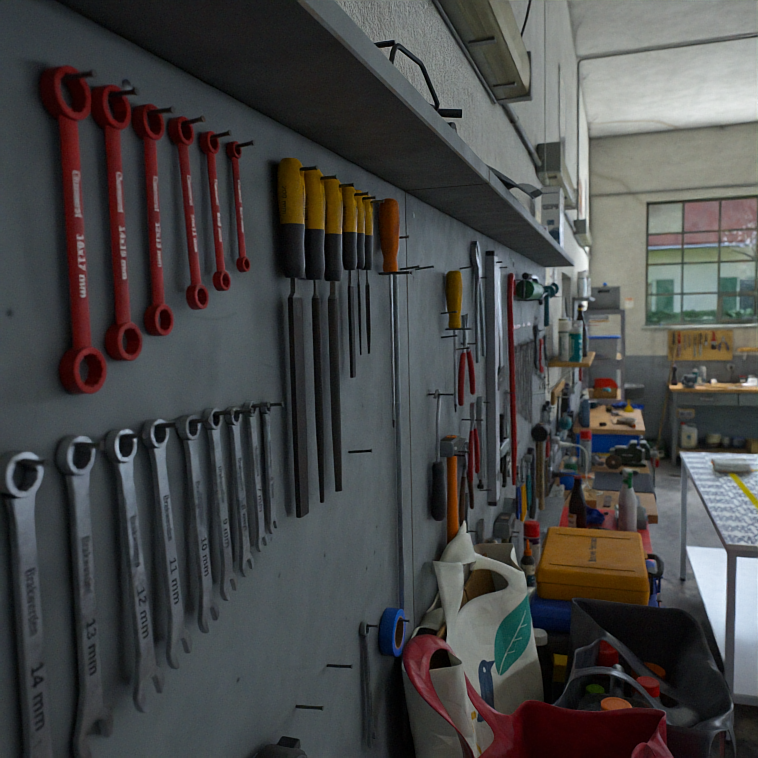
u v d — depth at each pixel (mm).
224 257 543
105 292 416
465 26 1406
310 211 656
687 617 1387
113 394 423
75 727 392
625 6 4769
